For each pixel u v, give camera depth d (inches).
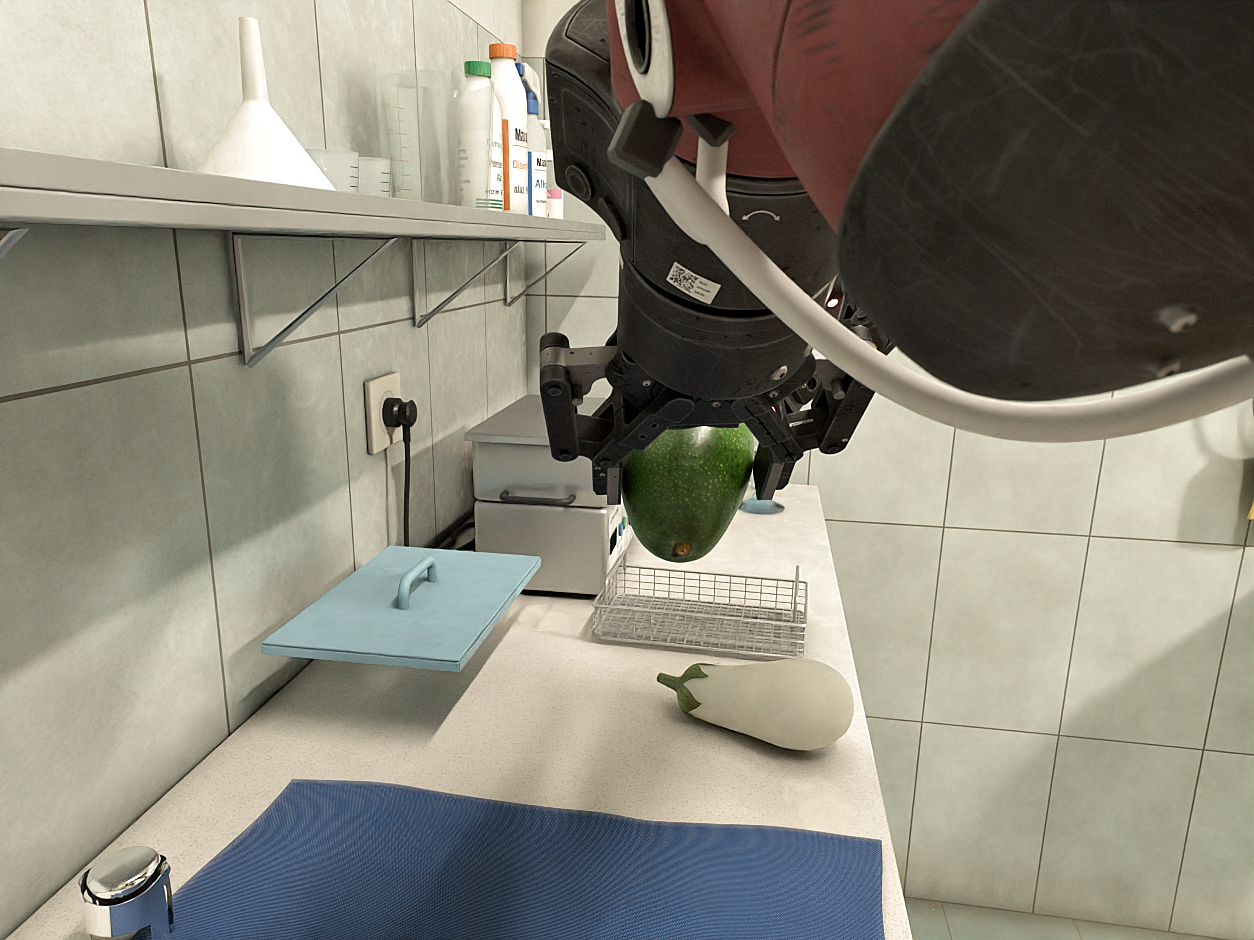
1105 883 70.06
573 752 29.70
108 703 24.80
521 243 63.09
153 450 25.98
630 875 23.91
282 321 32.44
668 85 7.02
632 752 29.77
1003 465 63.12
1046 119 3.77
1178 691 65.40
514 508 41.38
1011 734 68.11
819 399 15.72
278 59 31.39
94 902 21.00
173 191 16.69
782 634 38.99
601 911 22.65
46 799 22.88
